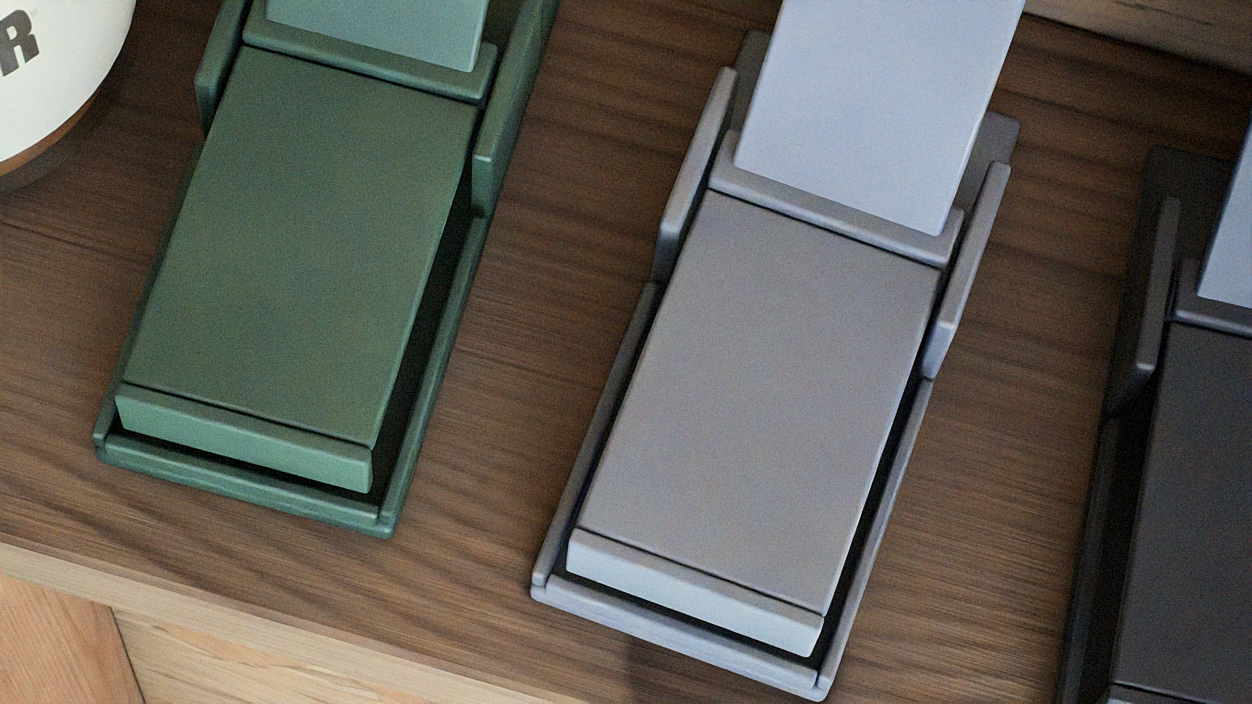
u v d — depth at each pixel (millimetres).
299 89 443
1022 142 474
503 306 457
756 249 437
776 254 437
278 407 422
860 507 422
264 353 426
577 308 458
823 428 427
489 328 455
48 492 440
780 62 431
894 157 433
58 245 456
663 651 437
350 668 446
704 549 418
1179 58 482
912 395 450
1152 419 431
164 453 433
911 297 436
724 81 446
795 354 431
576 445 449
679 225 436
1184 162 469
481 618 437
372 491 438
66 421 445
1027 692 438
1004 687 438
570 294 458
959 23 421
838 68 429
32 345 449
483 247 458
